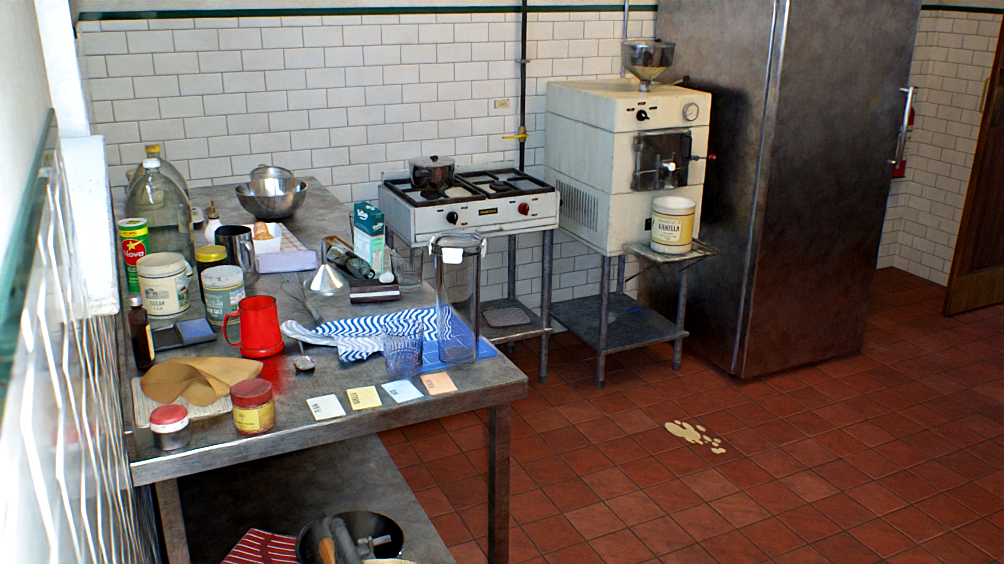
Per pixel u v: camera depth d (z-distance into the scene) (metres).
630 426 3.189
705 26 3.352
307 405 1.525
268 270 2.176
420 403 1.547
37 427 0.425
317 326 1.861
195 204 2.800
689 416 3.265
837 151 3.282
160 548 2.350
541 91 3.538
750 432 3.154
